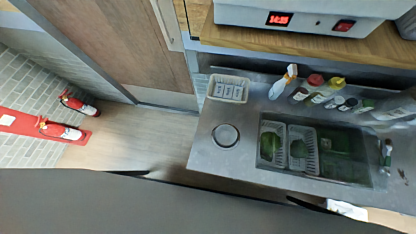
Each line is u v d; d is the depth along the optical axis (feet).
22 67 3.671
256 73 2.413
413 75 2.028
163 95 4.679
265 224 1.159
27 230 0.581
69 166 4.846
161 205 1.186
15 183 1.111
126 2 1.982
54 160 4.806
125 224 0.767
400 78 2.118
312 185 1.941
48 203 0.860
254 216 1.331
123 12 2.135
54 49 3.136
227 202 1.724
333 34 1.027
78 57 3.260
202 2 1.570
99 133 5.288
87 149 5.061
